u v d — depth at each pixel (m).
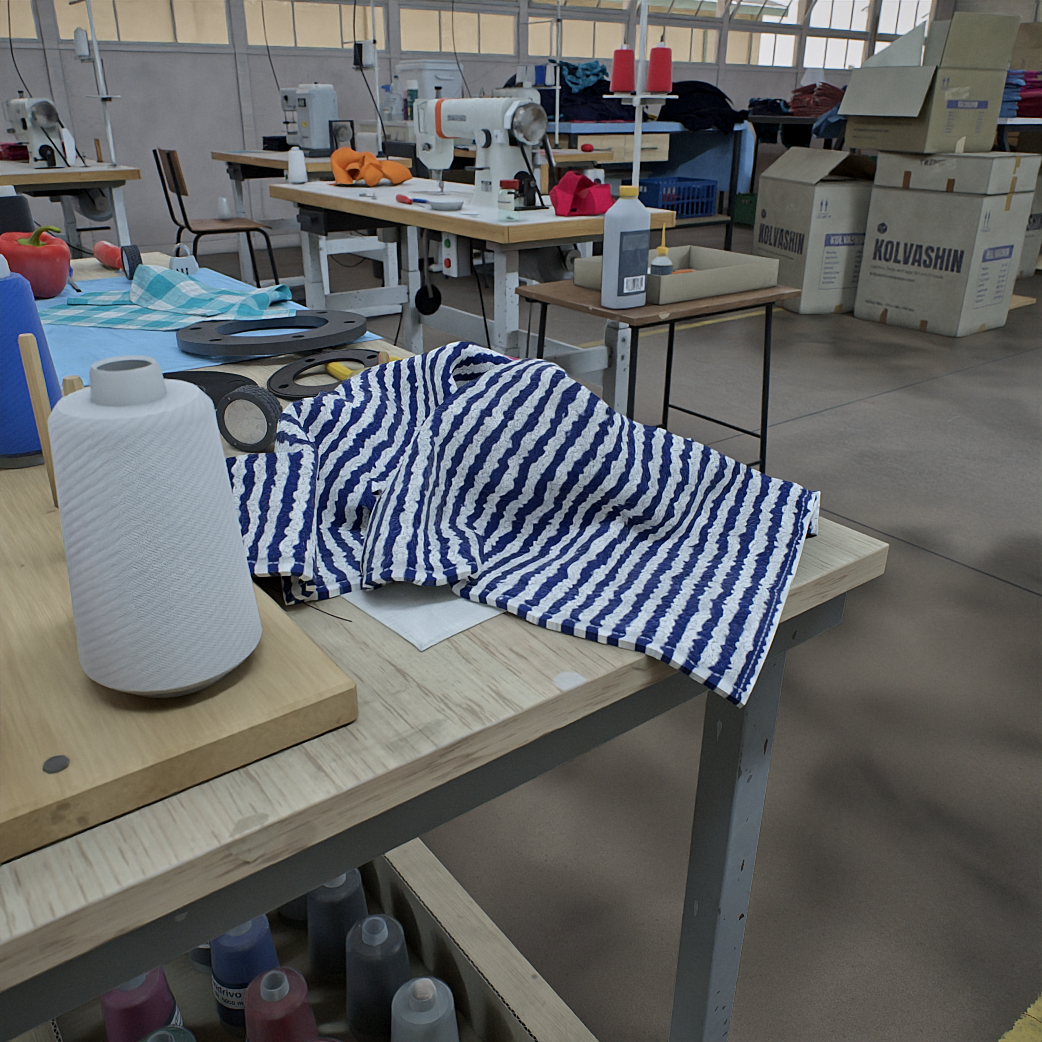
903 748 1.574
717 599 0.418
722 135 6.355
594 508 0.459
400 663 0.378
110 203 3.993
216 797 0.305
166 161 4.242
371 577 0.410
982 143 4.249
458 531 0.444
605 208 2.247
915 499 2.561
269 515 0.413
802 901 1.272
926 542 2.311
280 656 0.350
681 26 8.327
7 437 0.512
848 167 4.823
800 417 3.216
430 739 0.334
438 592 0.431
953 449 2.931
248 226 4.373
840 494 2.590
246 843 0.291
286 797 0.305
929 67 4.010
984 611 1.999
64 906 0.263
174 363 0.797
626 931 1.225
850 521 2.424
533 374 0.452
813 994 1.138
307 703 0.326
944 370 3.794
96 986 0.290
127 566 0.294
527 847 1.362
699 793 0.592
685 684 0.432
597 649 0.389
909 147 4.192
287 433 0.447
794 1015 1.111
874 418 3.212
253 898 0.317
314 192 2.791
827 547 0.478
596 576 0.435
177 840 0.287
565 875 1.313
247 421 0.592
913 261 4.376
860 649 1.859
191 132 6.156
